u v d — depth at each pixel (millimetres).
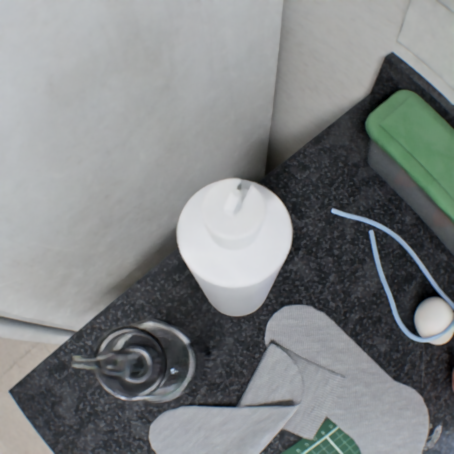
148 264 785
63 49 253
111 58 301
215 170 656
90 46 272
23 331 590
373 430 317
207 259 196
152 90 378
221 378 349
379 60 403
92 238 534
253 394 333
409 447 304
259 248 195
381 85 408
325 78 524
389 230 380
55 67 263
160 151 487
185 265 385
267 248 196
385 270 372
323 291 370
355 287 369
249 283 195
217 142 578
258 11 376
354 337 354
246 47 424
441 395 325
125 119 386
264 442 315
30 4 189
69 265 544
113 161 430
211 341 361
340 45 441
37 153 327
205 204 173
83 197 442
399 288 366
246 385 346
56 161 357
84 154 382
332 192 401
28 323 609
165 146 485
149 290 379
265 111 606
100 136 379
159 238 718
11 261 422
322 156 414
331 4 388
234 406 340
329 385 336
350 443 318
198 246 198
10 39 203
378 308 361
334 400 330
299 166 412
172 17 306
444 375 332
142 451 328
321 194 401
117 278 722
